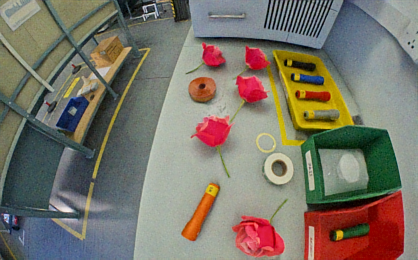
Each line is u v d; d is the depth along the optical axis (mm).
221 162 325
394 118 217
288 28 449
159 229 261
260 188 290
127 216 947
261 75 449
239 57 501
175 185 307
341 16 369
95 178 1104
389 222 131
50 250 699
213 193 271
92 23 975
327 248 197
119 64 1578
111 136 1306
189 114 393
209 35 536
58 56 727
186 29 2244
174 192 299
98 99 1309
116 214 953
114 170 1136
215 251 235
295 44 546
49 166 770
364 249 163
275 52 461
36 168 643
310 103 380
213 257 229
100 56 1469
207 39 580
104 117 1433
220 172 314
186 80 458
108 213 955
